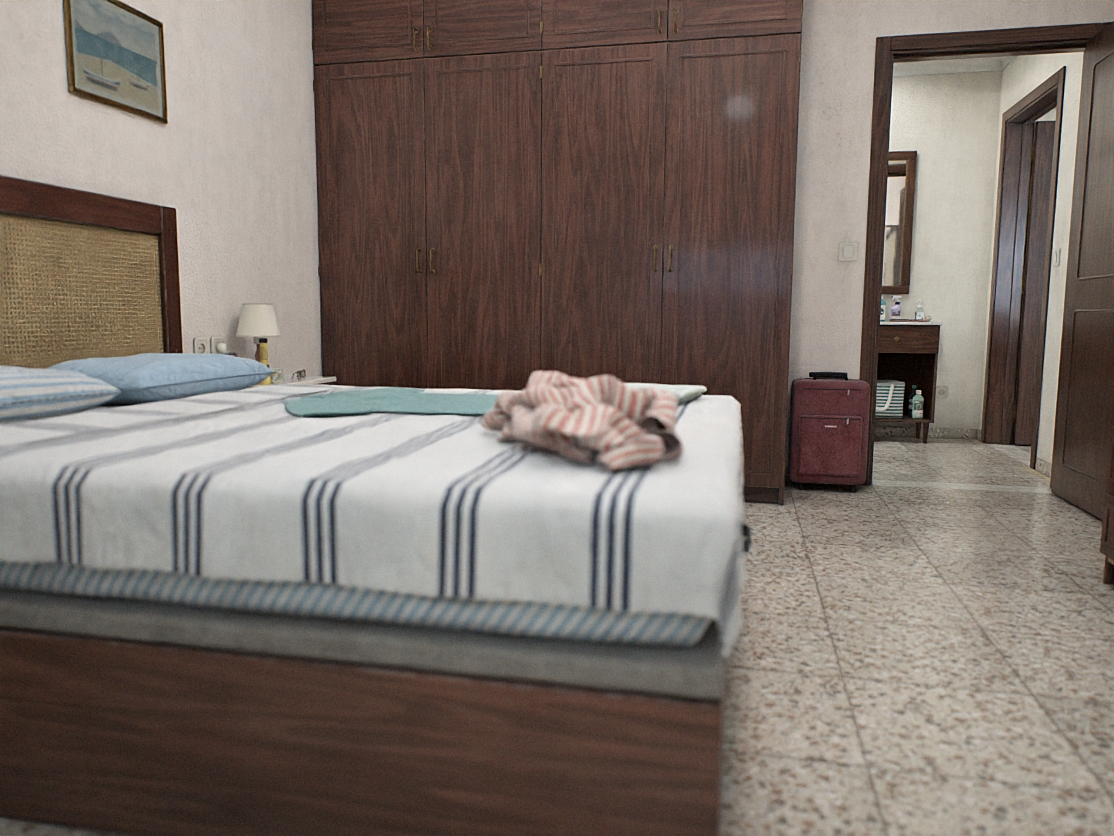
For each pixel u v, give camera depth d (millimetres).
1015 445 5514
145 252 2846
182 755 1299
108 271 2684
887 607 2425
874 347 4099
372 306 4023
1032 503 3793
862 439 3946
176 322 2982
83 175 2604
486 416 1652
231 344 3389
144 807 1327
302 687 1238
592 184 3726
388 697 1208
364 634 1216
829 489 4082
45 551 1306
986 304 5662
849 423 3931
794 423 4012
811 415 3972
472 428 1755
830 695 1860
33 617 1331
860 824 1387
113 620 1298
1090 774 1543
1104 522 2623
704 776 1117
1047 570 2788
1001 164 5386
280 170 3705
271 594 1261
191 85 3095
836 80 4009
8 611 1341
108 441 1548
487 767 1186
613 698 1133
